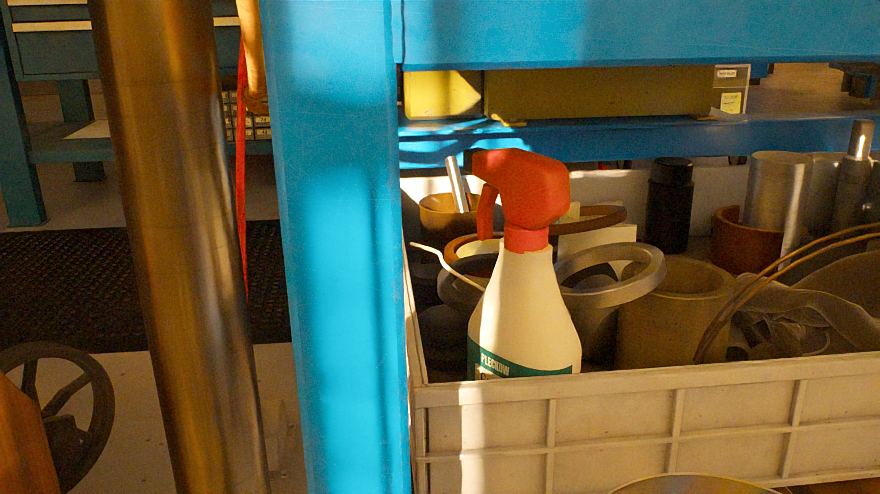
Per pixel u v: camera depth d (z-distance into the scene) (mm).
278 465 1205
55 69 2332
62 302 1859
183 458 885
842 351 773
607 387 515
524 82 1063
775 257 951
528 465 542
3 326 1728
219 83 781
